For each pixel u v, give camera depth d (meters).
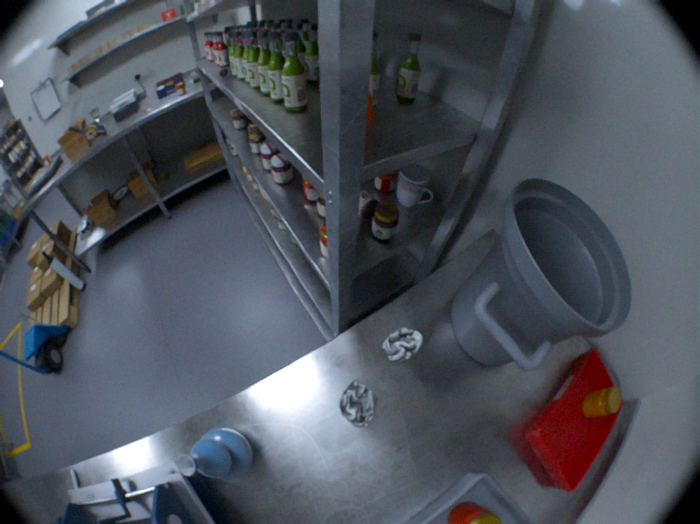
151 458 0.288
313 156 0.367
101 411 0.947
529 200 0.313
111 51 0.841
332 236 0.404
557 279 0.362
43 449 0.564
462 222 0.707
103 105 1.145
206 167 1.801
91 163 1.395
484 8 0.253
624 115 0.183
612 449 0.227
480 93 0.434
